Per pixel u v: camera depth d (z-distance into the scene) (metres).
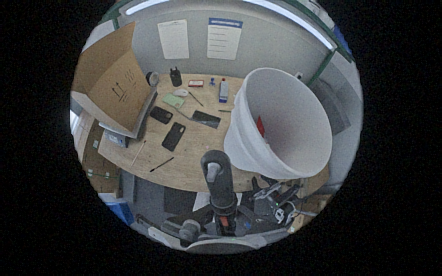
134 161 0.338
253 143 0.149
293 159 0.227
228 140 0.324
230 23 0.425
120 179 0.652
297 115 0.289
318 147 0.154
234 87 0.695
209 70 0.742
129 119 0.341
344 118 0.245
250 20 0.392
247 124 0.157
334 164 0.529
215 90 0.659
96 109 0.177
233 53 0.605
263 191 0.230
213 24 0.435
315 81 0.460
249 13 0.354
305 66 0.573
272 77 0.272
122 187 0.594
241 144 0.198
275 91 0.318
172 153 0.403
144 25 0.368
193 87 0.661
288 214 0.115
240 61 0.657
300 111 0.274
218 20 0.412
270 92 0.328
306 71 0.612
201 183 0.340
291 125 0.321
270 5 0.189
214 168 0.068
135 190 0.673
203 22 0.423
